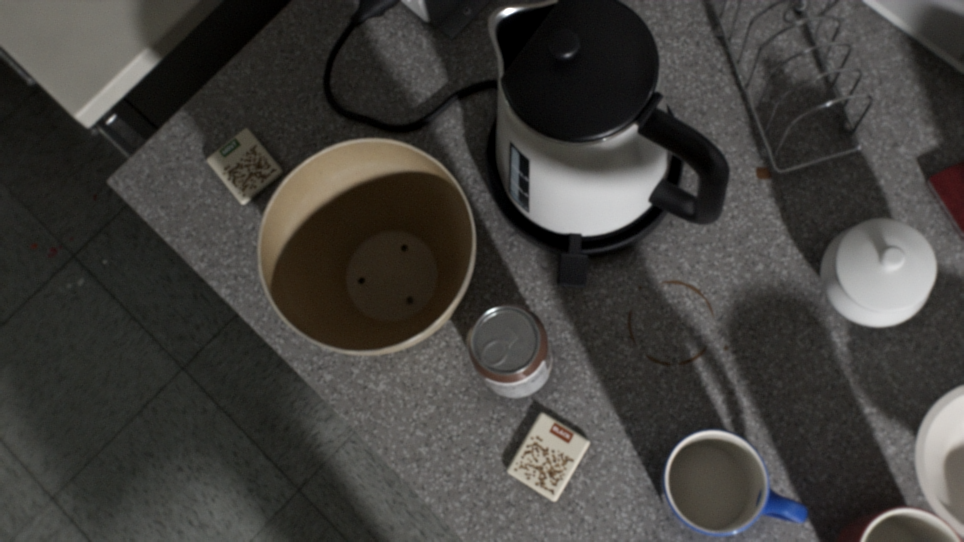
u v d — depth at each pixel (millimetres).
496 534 932
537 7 823
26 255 2023
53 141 2077
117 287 1989
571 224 933
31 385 1957
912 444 916
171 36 1101
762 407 936
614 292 975
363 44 1064
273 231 919
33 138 2083
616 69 790
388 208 990
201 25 1133
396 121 1040
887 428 922
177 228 1035
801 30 1021
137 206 1044
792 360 944
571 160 817
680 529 918
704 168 794
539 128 791
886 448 918
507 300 984
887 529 895
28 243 2028
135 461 1902
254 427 1896
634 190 897
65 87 1085
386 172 956
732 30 993
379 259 1001
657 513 923
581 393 955
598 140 790
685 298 967
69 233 2025
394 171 953
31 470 1917
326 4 1080
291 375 1913
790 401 935
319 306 959
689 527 832
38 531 1888
